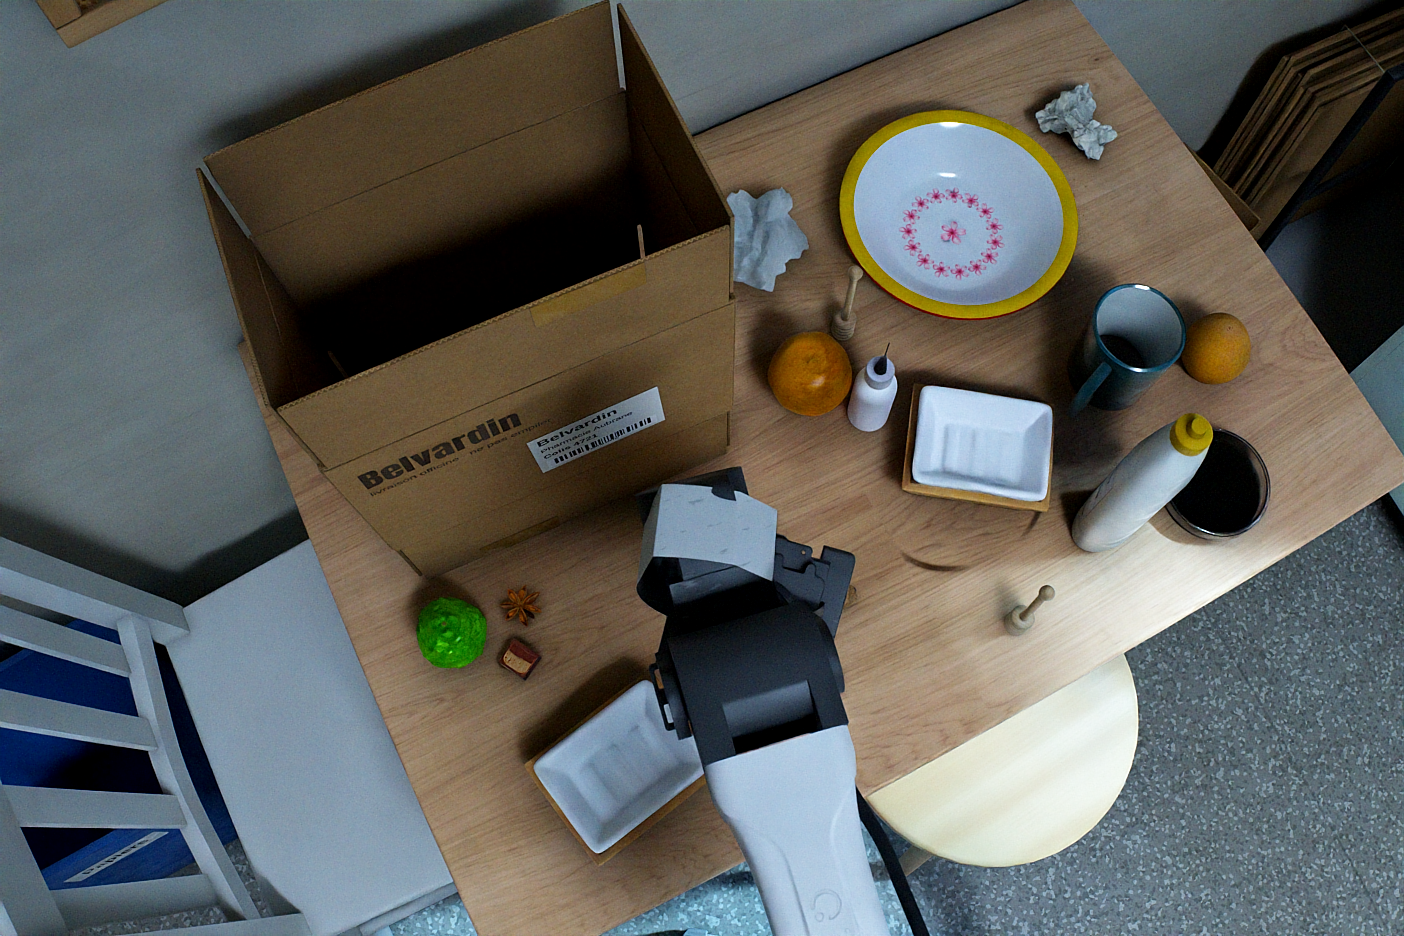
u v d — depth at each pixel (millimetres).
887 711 955
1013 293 1032
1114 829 1630
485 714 958
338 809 1213
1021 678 962
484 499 889
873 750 945
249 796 1218
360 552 1005
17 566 981
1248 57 1596
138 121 788
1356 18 1648
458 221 883
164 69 760
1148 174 1122
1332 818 1624
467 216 883
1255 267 1087
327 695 1254
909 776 1224
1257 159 1664
